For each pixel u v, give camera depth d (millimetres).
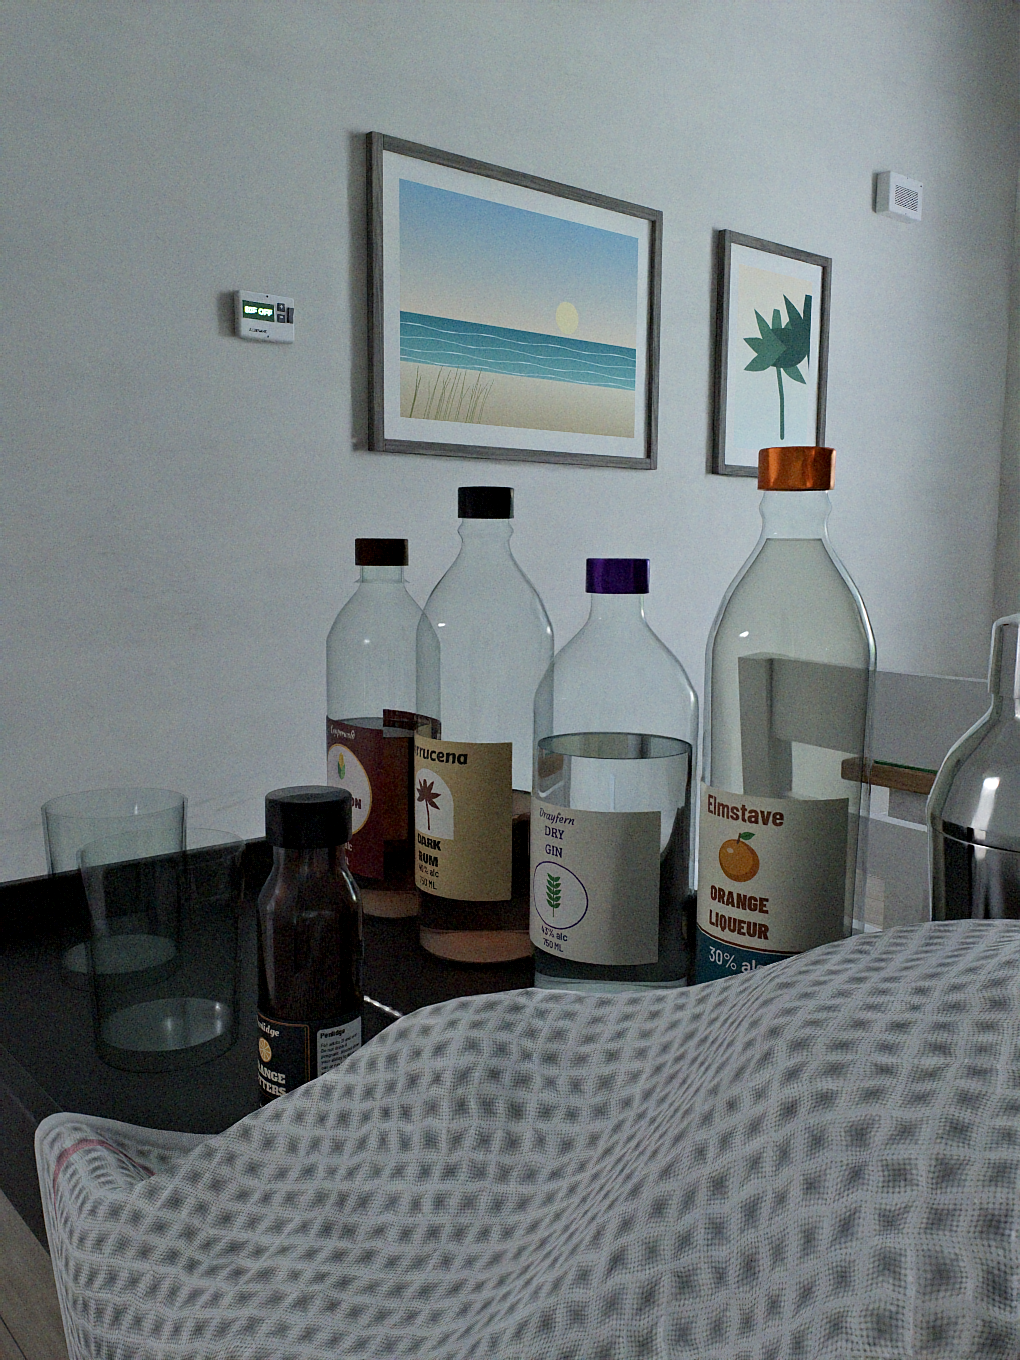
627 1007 360
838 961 304
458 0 2557
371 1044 377
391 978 664
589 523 2970
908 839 987
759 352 3316
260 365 2337
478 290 2652
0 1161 475
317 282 2401
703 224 3134
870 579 3817
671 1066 321
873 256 3650
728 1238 237
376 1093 361
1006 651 426
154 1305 330
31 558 2086
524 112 2705
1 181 1992
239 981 658
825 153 3444
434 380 2598
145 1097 520
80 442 2122
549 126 2757
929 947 307
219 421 2292
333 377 2448
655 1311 240
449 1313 292
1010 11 4029
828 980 289
